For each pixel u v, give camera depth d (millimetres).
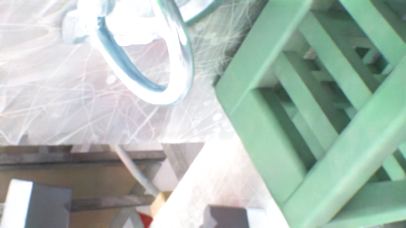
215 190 735
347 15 317
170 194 882
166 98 230
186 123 371
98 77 310
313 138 353
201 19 303
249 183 685
